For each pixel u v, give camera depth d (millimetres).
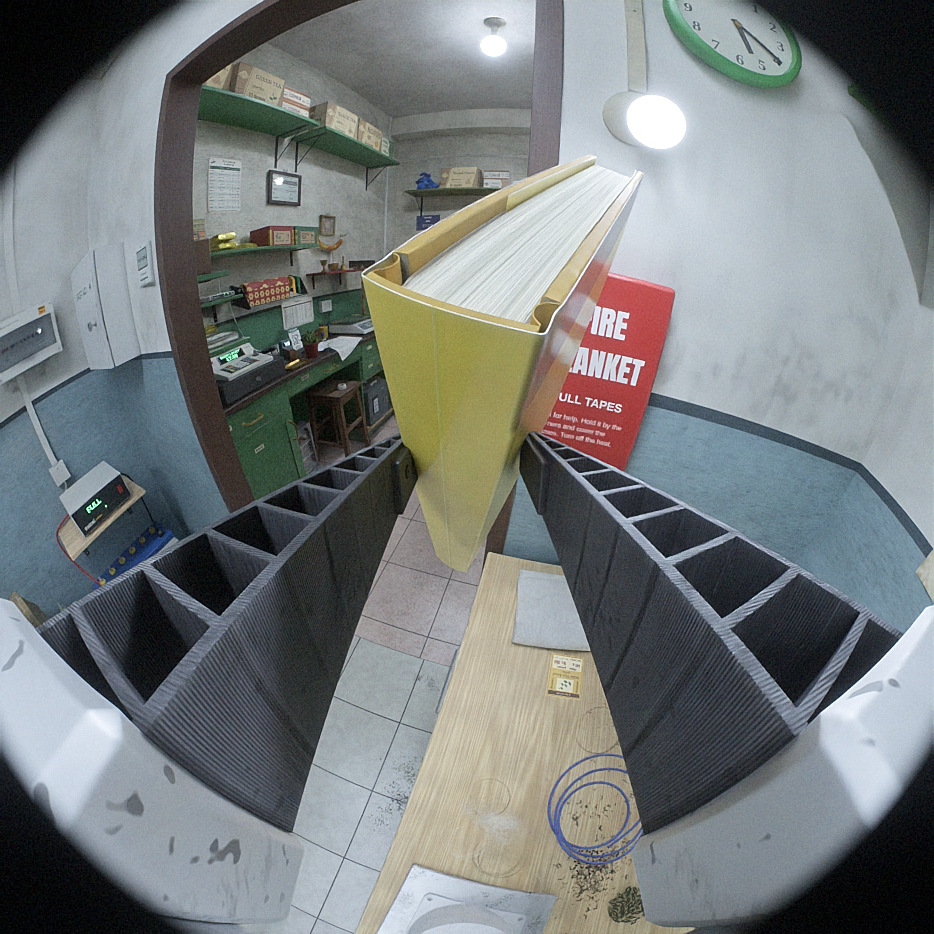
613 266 351
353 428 2435
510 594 573
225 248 1057
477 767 316
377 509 61
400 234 2872
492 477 73
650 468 496
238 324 1492
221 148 820
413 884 159
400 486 73
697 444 448
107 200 370
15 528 384
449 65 1106
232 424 1191
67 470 638
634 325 353
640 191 280
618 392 408
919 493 169
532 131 265
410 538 1769
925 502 153
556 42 163
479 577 1577
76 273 410
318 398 2004
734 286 304
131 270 514
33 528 475
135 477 1028
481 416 53
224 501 947
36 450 490
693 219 276
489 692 416
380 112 1762
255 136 953
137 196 372
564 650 476
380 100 1566
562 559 59
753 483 446
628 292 333
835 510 393
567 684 423
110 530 888
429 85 1383
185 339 642
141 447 1026
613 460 465
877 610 214
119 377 807
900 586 176
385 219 2586
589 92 210
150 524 1132
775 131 136
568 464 62
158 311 575
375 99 1538
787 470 408
